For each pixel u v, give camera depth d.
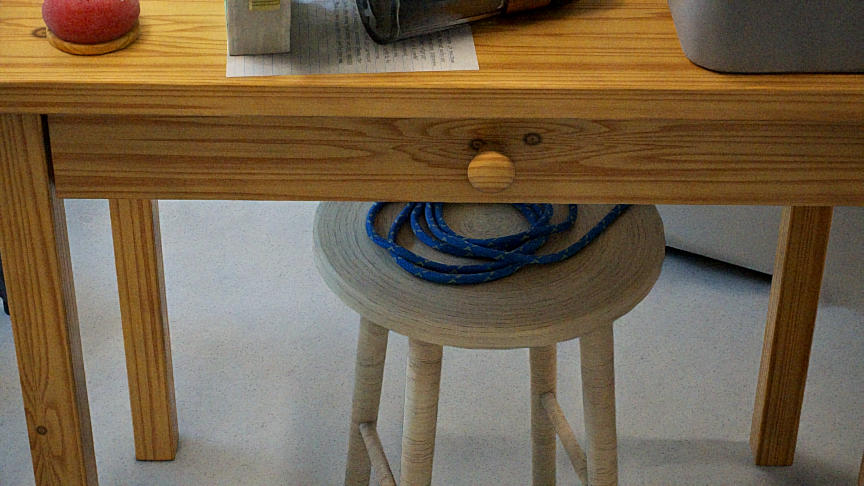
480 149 1.339
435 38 1.336
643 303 2.321
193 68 1.296
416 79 1.287
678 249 2.421
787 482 2.046
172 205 2.495
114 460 2.065
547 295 1.569
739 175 1.354
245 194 1.364
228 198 1.366
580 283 1.584
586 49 1.325
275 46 1.309
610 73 1.297
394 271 1.595
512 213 1.673
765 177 1.355
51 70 1.292
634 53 1.321
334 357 2.223
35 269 1.401
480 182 1.321
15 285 1.409
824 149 1.342
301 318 2.287
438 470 2.056
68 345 1.443
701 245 2.342
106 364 2.207
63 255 1.415
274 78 1.286
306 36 1.336
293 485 2.033
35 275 1.404
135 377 1.996
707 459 2.077
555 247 1.628
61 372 1.457
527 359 2.224
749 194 1.364
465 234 1.644
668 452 2.086
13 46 1.320
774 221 2.272
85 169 1.352
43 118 1.336
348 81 1.283
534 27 1.352
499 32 1.345
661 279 2.364
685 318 2.296
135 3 1.320
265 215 2.477
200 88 1.282
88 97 1.286
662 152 1.343
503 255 1.589
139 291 1.930
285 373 2.197
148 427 2.036
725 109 1.291
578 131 1.333
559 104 1.289
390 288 1.575
